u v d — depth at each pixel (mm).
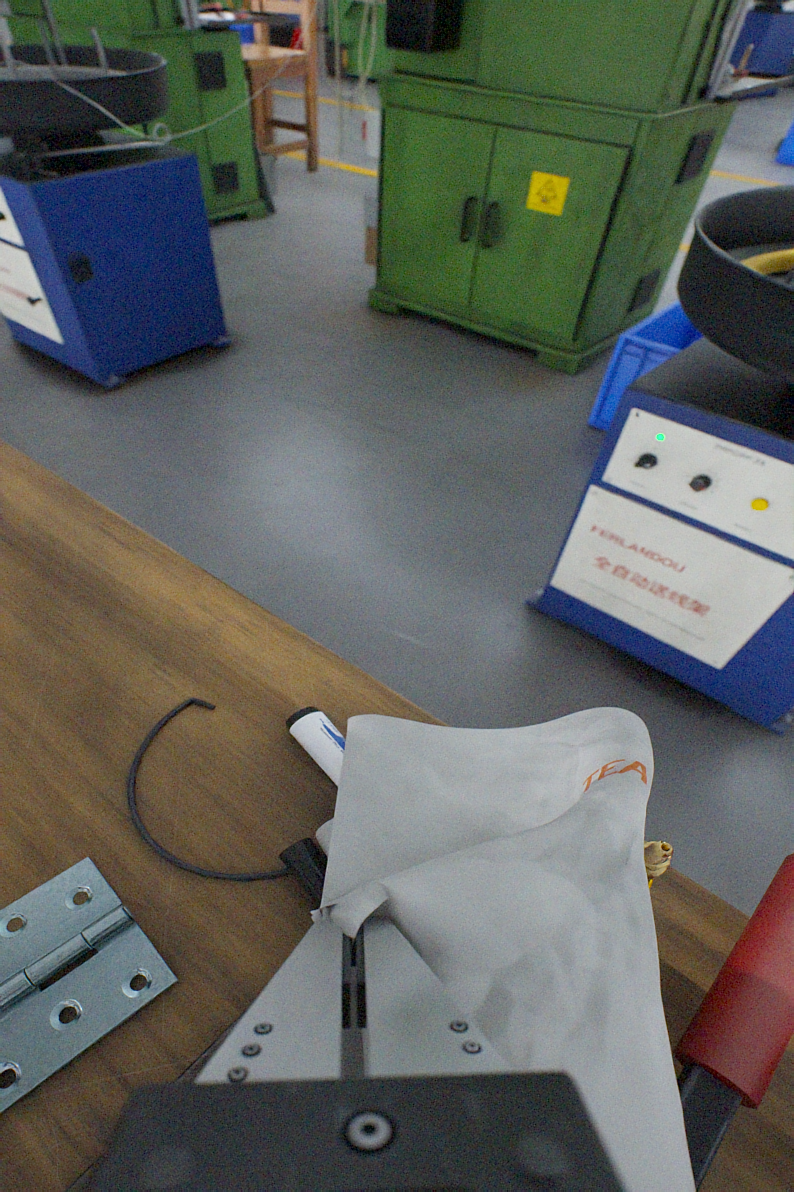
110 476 1725
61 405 1965
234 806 308
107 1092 232
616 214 1765
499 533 1602
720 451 911
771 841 1081
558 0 1542
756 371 973
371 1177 79
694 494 983
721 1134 199
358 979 152
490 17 1650
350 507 1657
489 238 2027
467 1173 79
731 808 1120
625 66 1546
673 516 1035
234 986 256
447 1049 125
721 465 924
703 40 1510
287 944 267
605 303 2022
